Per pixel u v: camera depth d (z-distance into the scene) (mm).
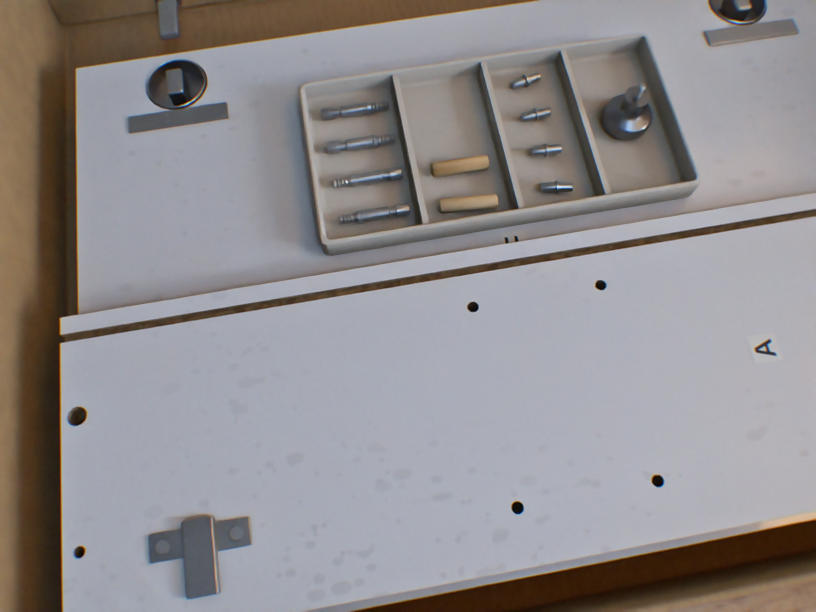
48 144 413
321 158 376
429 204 366
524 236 362
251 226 365
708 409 316
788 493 303
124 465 308
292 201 370
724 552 355
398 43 406
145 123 386
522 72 395
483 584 305
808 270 339
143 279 355
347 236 346
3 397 318
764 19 412
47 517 339
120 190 373
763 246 344
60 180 421
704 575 334
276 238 363
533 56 388
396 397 318
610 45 391
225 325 330
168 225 366
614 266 340
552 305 333
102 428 314
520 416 315
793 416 315
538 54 387
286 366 323
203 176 376
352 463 308
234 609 288
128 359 325
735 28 407
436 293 336
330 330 329
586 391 319
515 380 321
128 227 365
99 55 464
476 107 387
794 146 381
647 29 409
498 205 366
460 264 341
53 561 337
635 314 332
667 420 314
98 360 325
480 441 311
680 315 331
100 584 291
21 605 303
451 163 365
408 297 335
